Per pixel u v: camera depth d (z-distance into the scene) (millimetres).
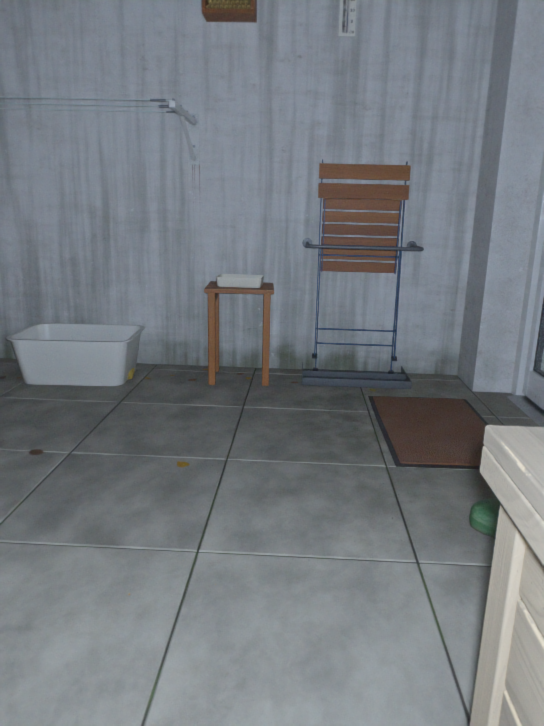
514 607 495
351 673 955
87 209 2679
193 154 2555
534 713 448
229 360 2832
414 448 1866
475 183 2572
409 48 2447
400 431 2016
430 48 2443
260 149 2577
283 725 854
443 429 2044
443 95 2487
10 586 1151
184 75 2514
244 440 1923
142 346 2835
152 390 2432
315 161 2579
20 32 2500
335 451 1853
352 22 2420
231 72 2502
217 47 2480
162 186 2637
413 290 2705
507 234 2362
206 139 2577
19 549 1276
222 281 2464
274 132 2556
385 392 2490
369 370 2813
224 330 2795
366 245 2638
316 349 2716
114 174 2633
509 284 2413
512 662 496
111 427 2006
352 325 2760
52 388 2423
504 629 501
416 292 2707
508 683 503
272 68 2491
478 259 2520
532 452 453
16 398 2284
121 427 2008
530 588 464
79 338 2724
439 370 2797
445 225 2624
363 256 2624
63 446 1835
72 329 2719
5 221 2710
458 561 1275
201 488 1580
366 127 2534
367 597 1147
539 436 488
